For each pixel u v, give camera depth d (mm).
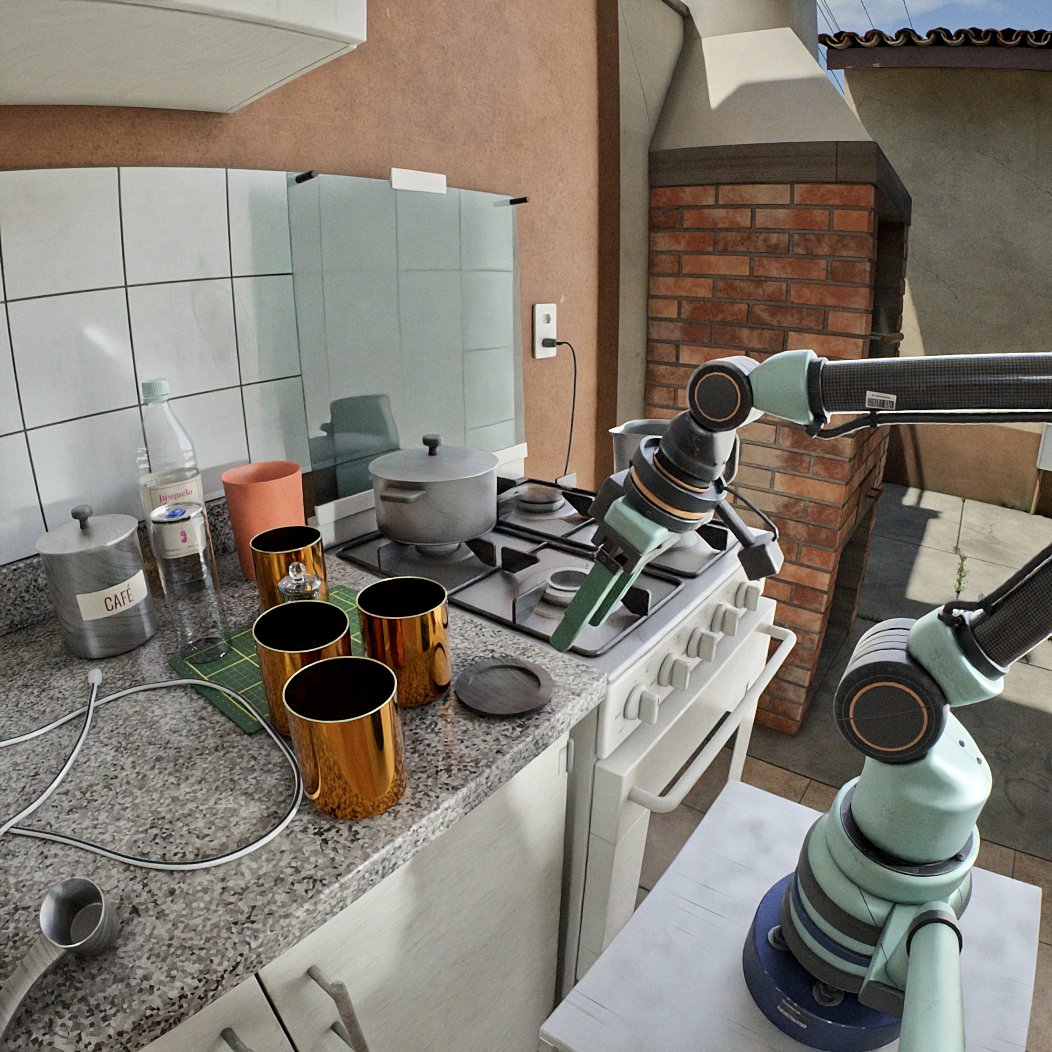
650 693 680
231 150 752
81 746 477
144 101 619
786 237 1403
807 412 352
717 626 855
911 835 346
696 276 1589
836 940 379
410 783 465
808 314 1431
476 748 505
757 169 1389
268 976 385
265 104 767
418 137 989
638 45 1415
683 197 1535
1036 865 1178
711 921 521
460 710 554
